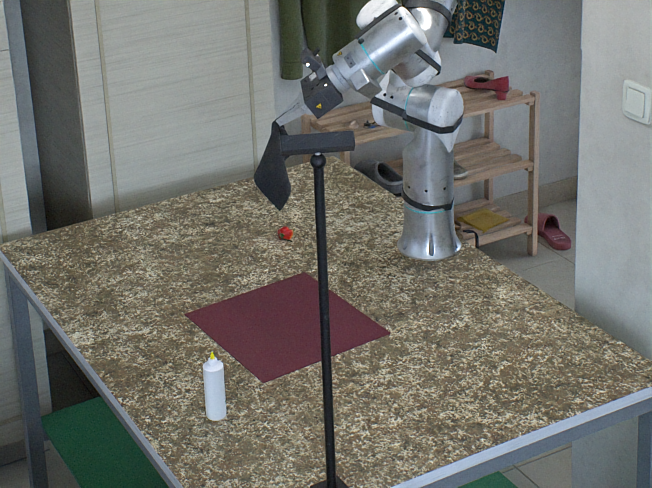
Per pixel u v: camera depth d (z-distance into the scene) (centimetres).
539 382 277.1
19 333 352.4
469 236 482.2
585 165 307.6
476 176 468.6
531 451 264.3
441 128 315.3
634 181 293.6
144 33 370.3
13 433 376.8
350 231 345.0
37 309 326.2
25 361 355.7
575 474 337.9
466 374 280.7
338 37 454.9
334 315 304.9
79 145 376.6
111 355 293.9
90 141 372.2
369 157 482.3
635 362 283.0
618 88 291.8
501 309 305.0
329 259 331.0
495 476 334.5
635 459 314.7
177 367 288.0
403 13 284.0
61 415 367.5
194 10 375.6
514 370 281.5
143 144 380.4
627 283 303.2
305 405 272.5
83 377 428.0
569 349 288.4
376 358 287.8
